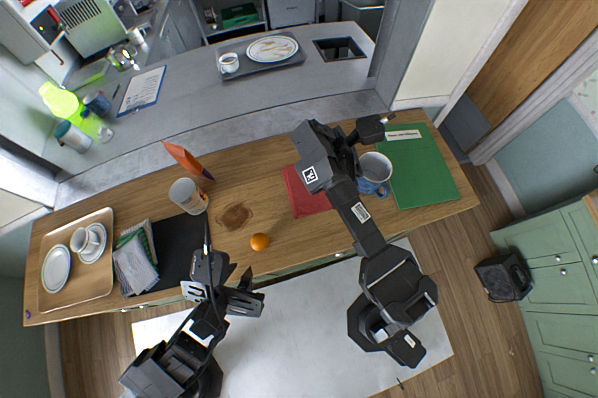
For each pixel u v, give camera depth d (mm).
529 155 1286
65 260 515
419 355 556
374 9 1175
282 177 625
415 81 623
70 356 1117
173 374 202
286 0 2016
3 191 404
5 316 804
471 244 1474
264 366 594
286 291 678
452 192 603
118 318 1260
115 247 545
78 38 816
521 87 1041
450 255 1447
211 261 262
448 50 516
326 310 657
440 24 430
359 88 768
